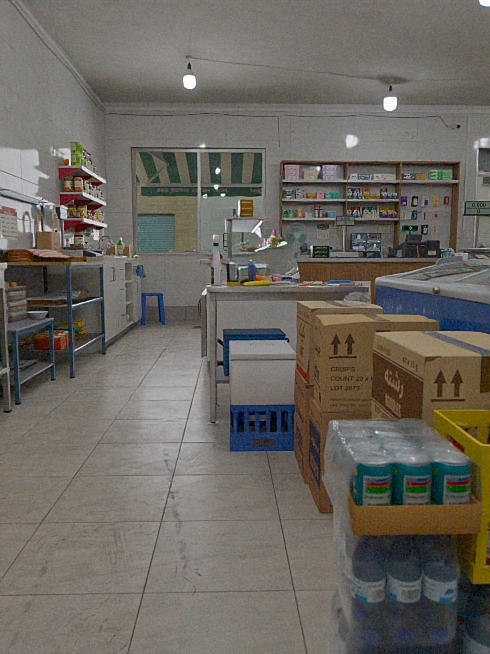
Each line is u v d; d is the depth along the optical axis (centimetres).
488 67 624.3
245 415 251.6
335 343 185.2
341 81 673.7
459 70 634.3
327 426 187.7
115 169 773.7
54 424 295.1
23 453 250.9
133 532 178.2
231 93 722.5
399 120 777.0
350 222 618.8
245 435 252.7
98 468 233.1
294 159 779.3
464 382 118.9
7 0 428.9
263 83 681.5
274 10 482.1
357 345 185.0
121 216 781.9
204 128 770.5
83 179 570.8
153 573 155.0
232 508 195.6
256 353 248.0
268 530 179.6
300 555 164.6
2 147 417.8
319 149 778.7
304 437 215.1
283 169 779.4
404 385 130.6
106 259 523.1
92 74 648.9
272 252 794.6
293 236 773.4
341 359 185.7
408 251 624.9
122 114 765.0
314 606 140.2
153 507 196.3
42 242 473.8
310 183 783.0
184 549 167.8
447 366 118.3
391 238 796.1
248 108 766.5
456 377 118.7
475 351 122.8
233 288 285.1
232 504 198.8
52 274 513.1
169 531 178.9
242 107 768.5
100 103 730.2
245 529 180.3
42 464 237.4
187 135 771.0
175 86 693.5
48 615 136.6
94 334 502.7
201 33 531.1
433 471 93.8
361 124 776.2
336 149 779.4
